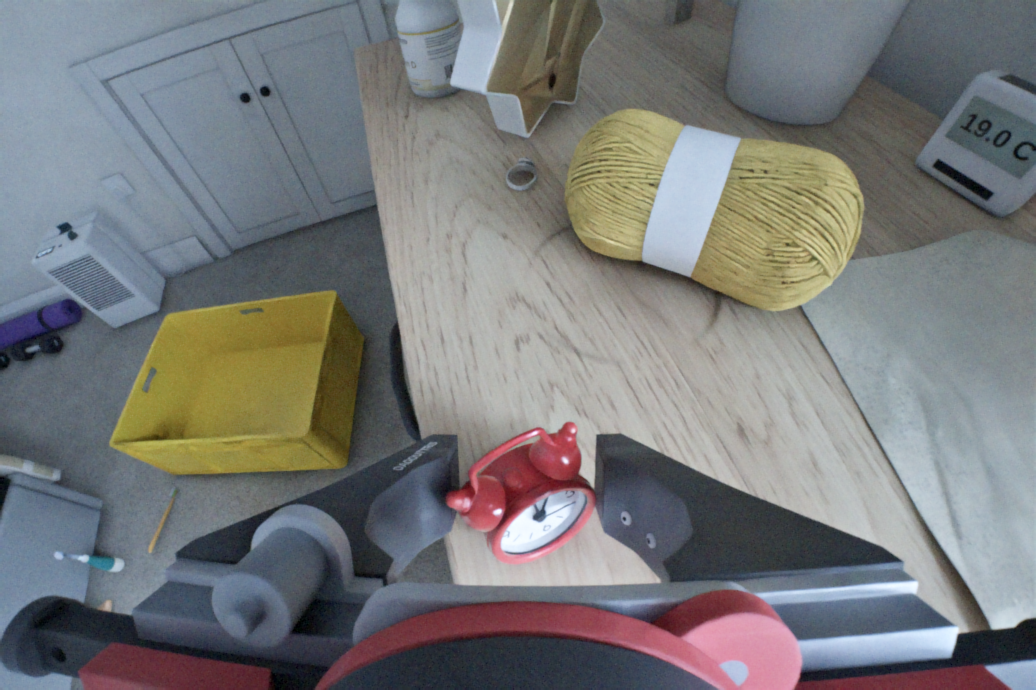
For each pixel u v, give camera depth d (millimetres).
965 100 206
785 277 157
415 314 216
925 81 296
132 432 1077
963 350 170
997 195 209
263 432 1247
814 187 144
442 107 342
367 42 1303
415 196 273
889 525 137
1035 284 164
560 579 142
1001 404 153
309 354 1396
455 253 238
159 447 1017
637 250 192
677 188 165
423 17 298
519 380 189
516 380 189
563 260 227
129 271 1490
